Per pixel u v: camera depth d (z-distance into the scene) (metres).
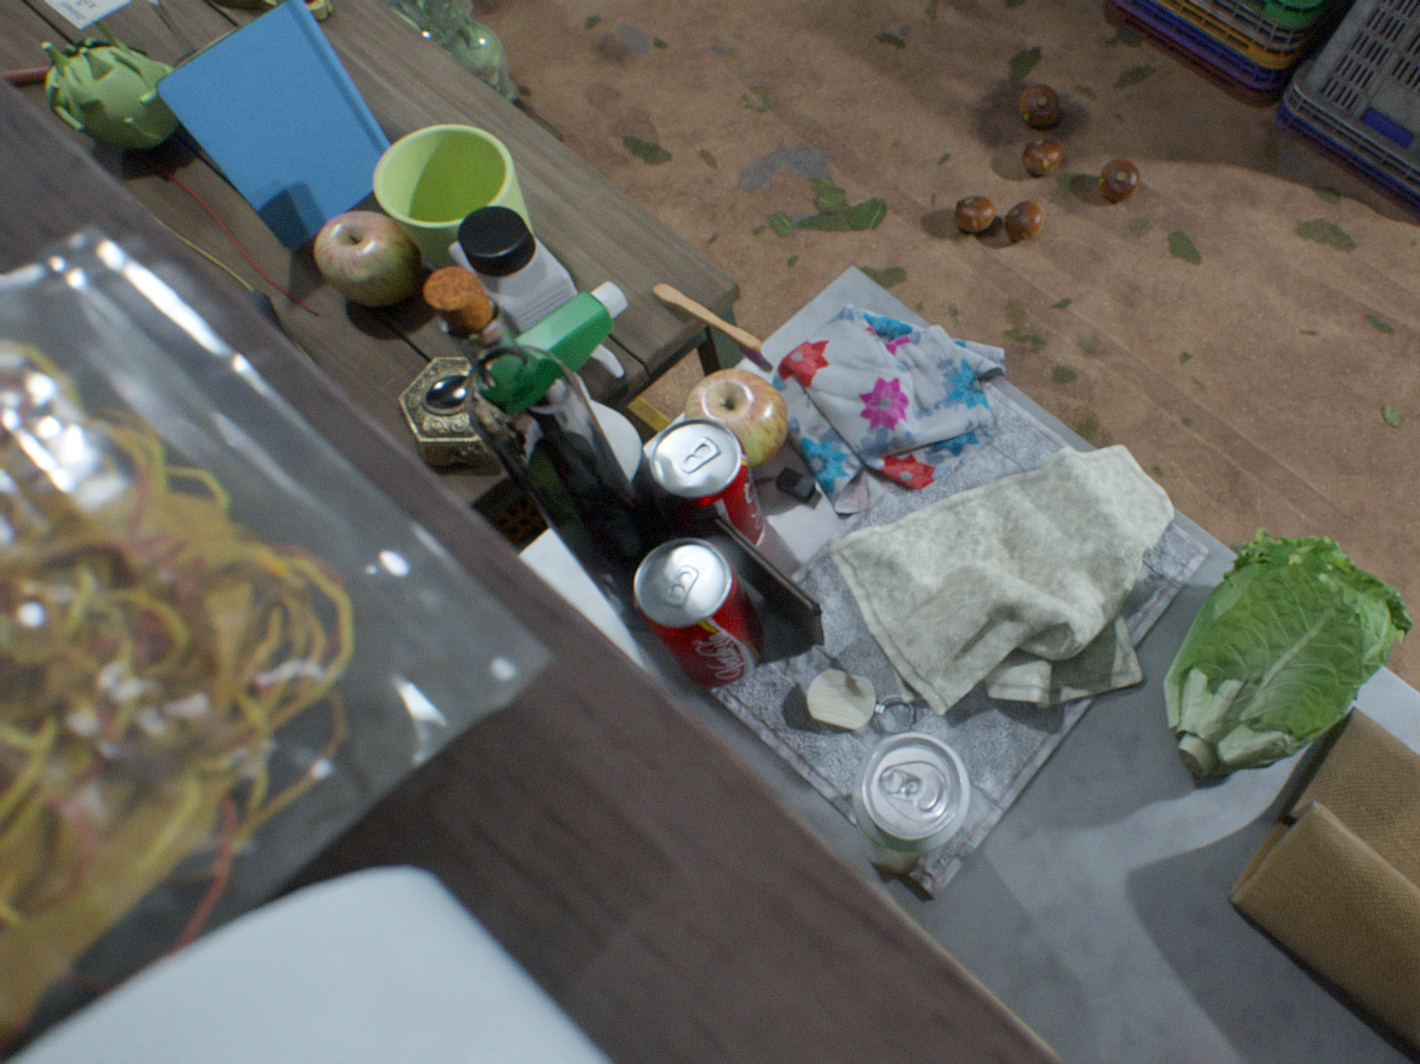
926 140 1.949
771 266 1.801
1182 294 1.847
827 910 0.176
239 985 0.106
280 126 0.788
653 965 0.170
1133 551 0.721
